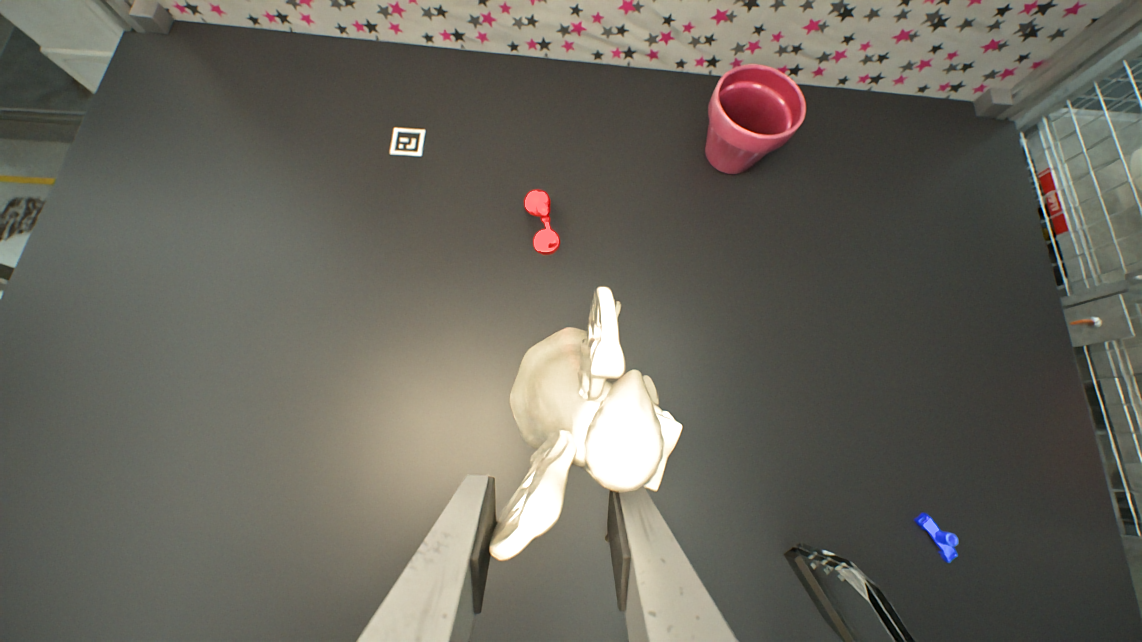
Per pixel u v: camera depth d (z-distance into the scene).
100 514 0.583
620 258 0.730
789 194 0.784
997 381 0.708
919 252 0.766
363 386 0.649
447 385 0.656
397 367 0.659
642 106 0.818
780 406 0.677
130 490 0.593
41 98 1.679
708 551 0.614
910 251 0.766
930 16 0.715
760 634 0.589
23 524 0.575
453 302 0.692
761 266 0.741
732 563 0.611
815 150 0.813
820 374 0.694
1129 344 0.886
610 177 0.772
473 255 0.716
